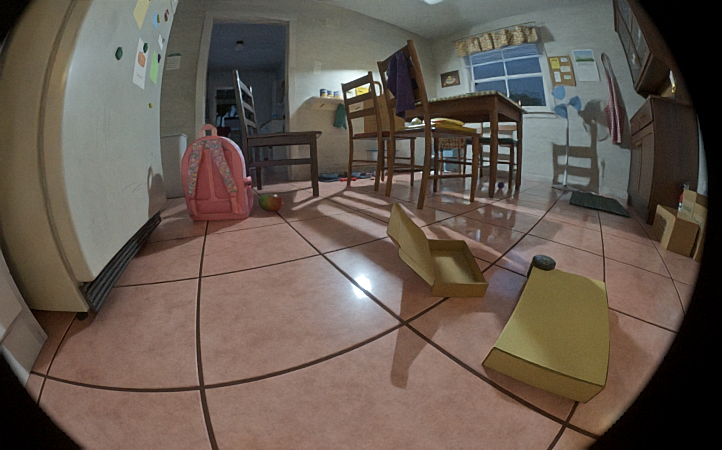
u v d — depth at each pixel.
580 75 1.100
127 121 0.442
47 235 0.162
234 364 0.236
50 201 0.165
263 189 1.789
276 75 4.380
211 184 0.917
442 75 2.870
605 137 1.065
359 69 2.380
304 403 0.181
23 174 0.116
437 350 0.255
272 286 0.461
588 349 0.105
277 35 2.742
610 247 0.369
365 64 2.401
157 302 0.346
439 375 0.207
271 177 2.666
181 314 0.328
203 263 0.548
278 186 1.918
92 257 0.241
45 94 0.118
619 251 0.322
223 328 0.312
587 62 0.943
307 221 0.931
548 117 1.657
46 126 0.136
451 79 2.753
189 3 1.283
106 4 0.142
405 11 2.049
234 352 0.260
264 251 0.644
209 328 0.306
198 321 0.320
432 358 0.241
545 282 0.289
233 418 0.141
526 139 2.005
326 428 0.142
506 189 1.522
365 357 0.262
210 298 0.395
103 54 0.227
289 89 2.059
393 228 0.451
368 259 0.584
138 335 0.238
